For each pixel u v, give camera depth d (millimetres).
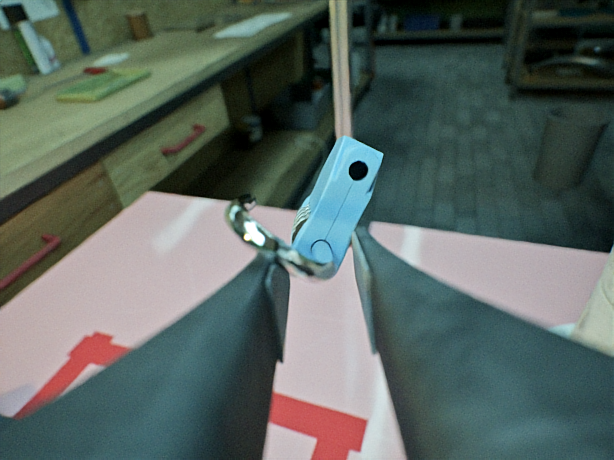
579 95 2997
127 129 869
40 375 461
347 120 502
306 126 2483
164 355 53
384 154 2476
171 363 51
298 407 401
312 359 446
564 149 1860
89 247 662
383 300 67
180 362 51
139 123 901
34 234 693
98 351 482
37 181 686
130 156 887
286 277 108
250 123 2272
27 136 747
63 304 555
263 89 2764
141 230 689
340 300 515
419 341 51
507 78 3315
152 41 1476
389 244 598
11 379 460
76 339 501
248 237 80
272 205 1811
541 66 3257
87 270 612
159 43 1428
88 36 1394
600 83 2768
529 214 1847
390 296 66
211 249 627
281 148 2289
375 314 77
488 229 1792
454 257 562
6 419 405
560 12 2719
